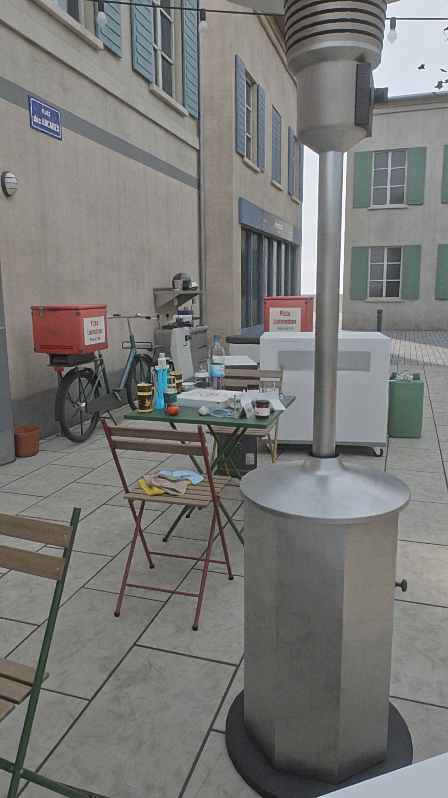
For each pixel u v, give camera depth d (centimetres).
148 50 653.1
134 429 216.1
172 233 757.4
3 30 432.0
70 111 520.7
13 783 114.6
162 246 728.8
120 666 198.5
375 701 146.9
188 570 265.6
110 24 570.4
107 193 591.0
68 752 161.7
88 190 556.0
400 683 188.7
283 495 141.1
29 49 461.8
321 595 137.4
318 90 128.8
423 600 238.6
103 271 590.8
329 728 143.1
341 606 136.3
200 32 798.5
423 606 234.3
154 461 434.9
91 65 544.1
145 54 646.5
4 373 419.8
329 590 136.6
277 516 137.4
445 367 932.2
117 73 598.8
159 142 705.4
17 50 448.1
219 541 296.2
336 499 137.3
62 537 125.7
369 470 158.3
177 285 719.1
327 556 135.2
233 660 200.9
